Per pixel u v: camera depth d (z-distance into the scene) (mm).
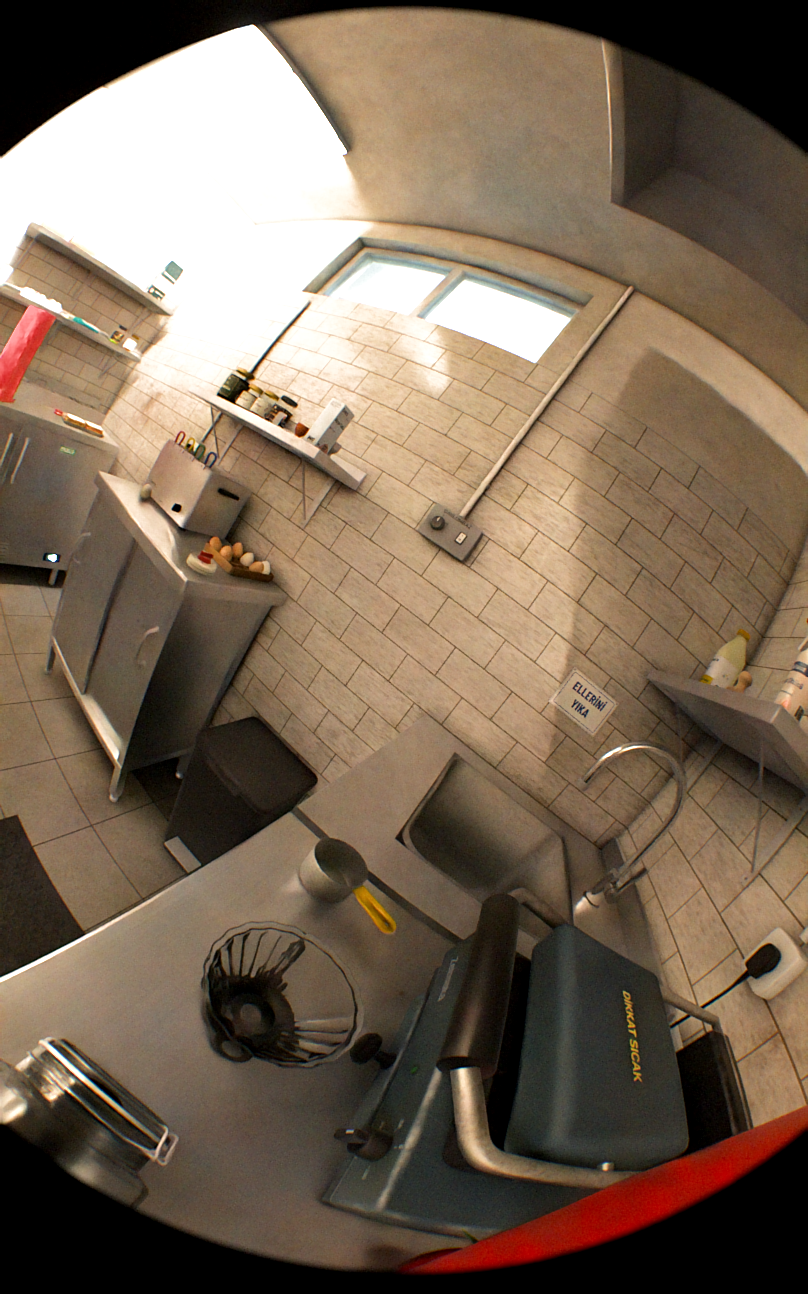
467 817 982
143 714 977
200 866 989
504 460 1042
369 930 355
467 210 901
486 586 1083
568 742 1018
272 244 1369
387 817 578
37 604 1425
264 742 1114
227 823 927
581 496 998
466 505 1075
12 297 572
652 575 943
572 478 1003
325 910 349
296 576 1260
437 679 1126
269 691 1296
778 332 545
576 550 1007
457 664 1109
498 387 1056
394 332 1155
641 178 237
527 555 1048
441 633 1122
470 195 804
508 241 994
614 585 978
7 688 966
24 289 618
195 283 1535
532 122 338
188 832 991
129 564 999
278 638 1282
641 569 953
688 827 692
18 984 83
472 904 490
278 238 1359
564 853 822
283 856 385
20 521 1193
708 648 892
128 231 887
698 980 334
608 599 984
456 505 1104
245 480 1331
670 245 570
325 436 982
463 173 690
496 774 1039
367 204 1051
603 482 976
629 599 965
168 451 1109
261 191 1053
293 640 1264
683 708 860
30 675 1115
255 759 1019
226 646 1168
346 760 1214
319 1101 142
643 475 938
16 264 491
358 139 601
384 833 537
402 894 438
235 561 1165
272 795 939
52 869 662
